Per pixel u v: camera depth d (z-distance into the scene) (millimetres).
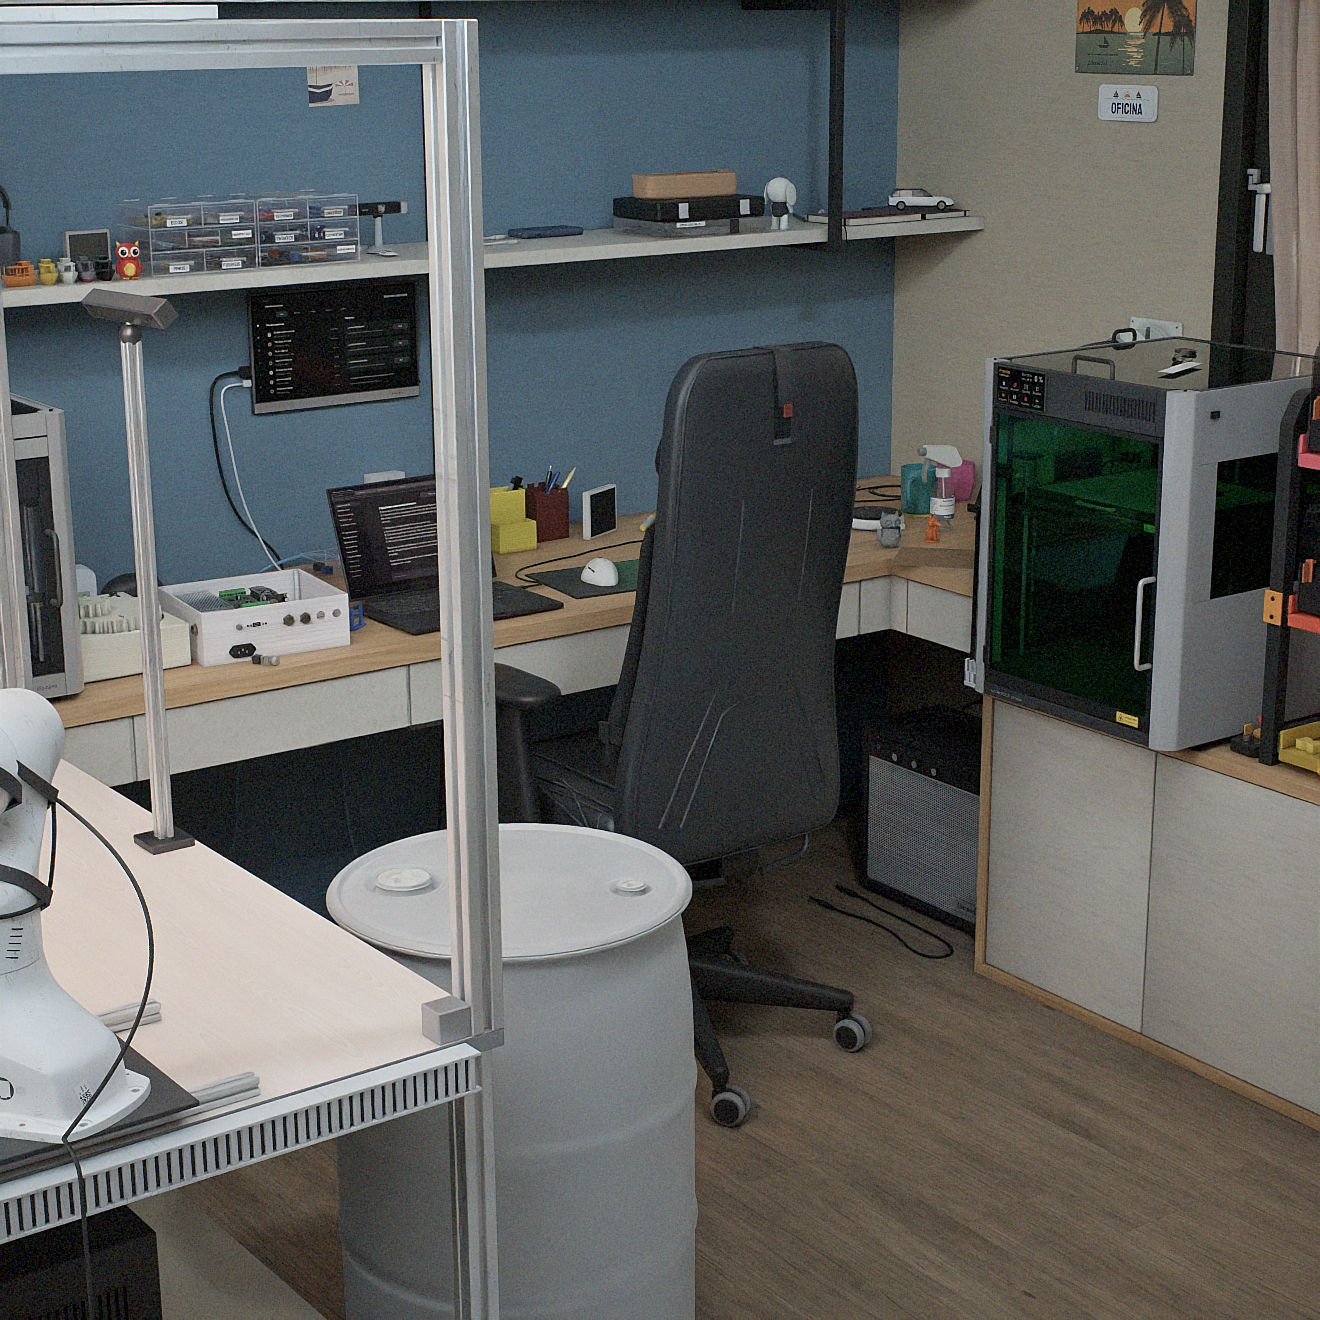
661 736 3832
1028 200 4924
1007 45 4901
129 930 2771
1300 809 3861
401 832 4848
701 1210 3693
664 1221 3029
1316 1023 3907
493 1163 2545
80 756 3691
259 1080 2343
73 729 3674
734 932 4800
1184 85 4532
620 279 4872
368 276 4203
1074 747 4272
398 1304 2997
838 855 5231
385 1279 2997
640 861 3123
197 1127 2288
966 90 5021
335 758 4717
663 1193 3016
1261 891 3960
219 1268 3085
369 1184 2986
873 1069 4178
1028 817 4403
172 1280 3056
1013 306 5011
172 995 2587
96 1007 2557
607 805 3933
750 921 4858
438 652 4032
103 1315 2621
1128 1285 3466
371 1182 2982
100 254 4092
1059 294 4895
